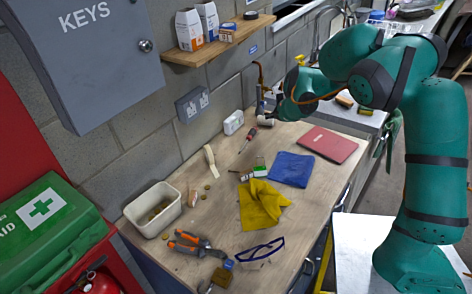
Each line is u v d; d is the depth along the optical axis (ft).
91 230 2.097
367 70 1.784
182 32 2.899
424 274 2.563
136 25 2.384
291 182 3.487
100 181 2.984
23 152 2.207
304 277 4.165
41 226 1.942
